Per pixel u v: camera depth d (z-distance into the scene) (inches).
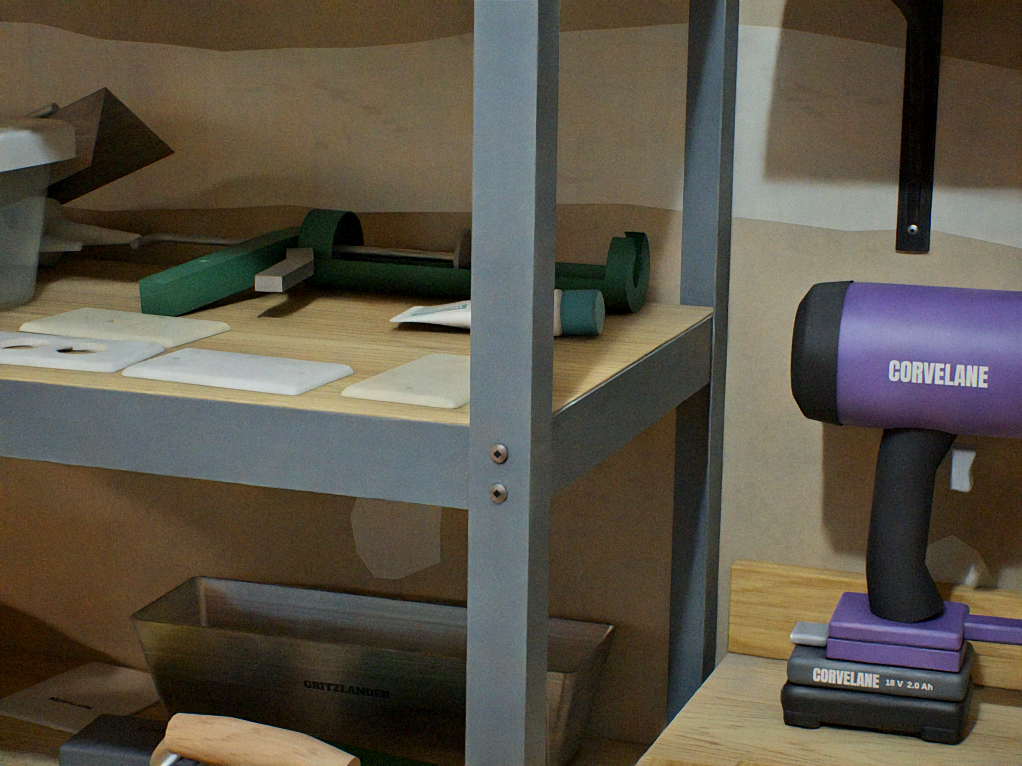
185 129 63.13
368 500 63.39
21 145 54.35
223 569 65.56
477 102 43.03
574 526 61.31
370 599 62.84
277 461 46.23
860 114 56.26
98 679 65.75
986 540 57.29
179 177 63.51
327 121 61.52
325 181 61.91
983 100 55.12
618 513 60.77
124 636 67.25
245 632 59.55
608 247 59.38
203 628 59.92
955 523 57.50
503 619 45.00
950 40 55.16
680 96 57.83
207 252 63.69
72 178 63.30
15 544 68.01
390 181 61.21
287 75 61.68
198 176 63.28
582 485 60.98
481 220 43.48
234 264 57.28
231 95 62.41
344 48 60.95
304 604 63.46
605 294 56.54
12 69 64.74
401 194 61.18
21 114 64.93
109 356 49.70
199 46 62.51
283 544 64.68
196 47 62.55
